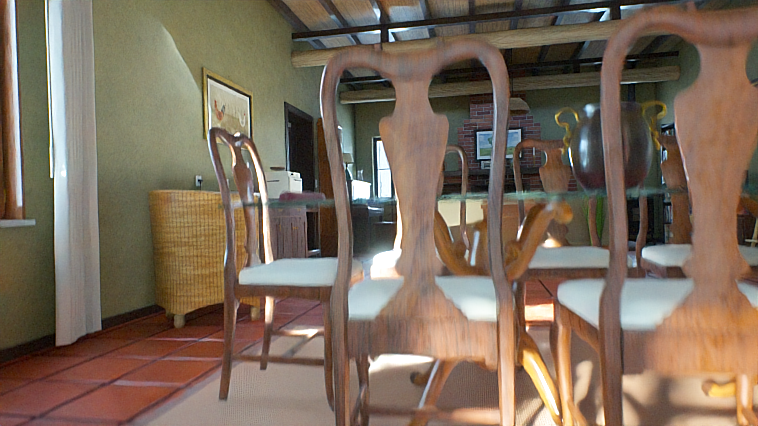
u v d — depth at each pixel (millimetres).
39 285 2768
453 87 8628
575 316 1214
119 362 2481
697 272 951
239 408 1834
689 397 1816
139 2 3662
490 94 9213
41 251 2786
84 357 2588
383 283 1374
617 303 972
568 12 6065
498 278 1081
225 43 4919
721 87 904
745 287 1173
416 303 1123
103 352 2674
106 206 3284
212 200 3182
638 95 9077
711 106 915
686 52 7691
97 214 3005
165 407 1862
